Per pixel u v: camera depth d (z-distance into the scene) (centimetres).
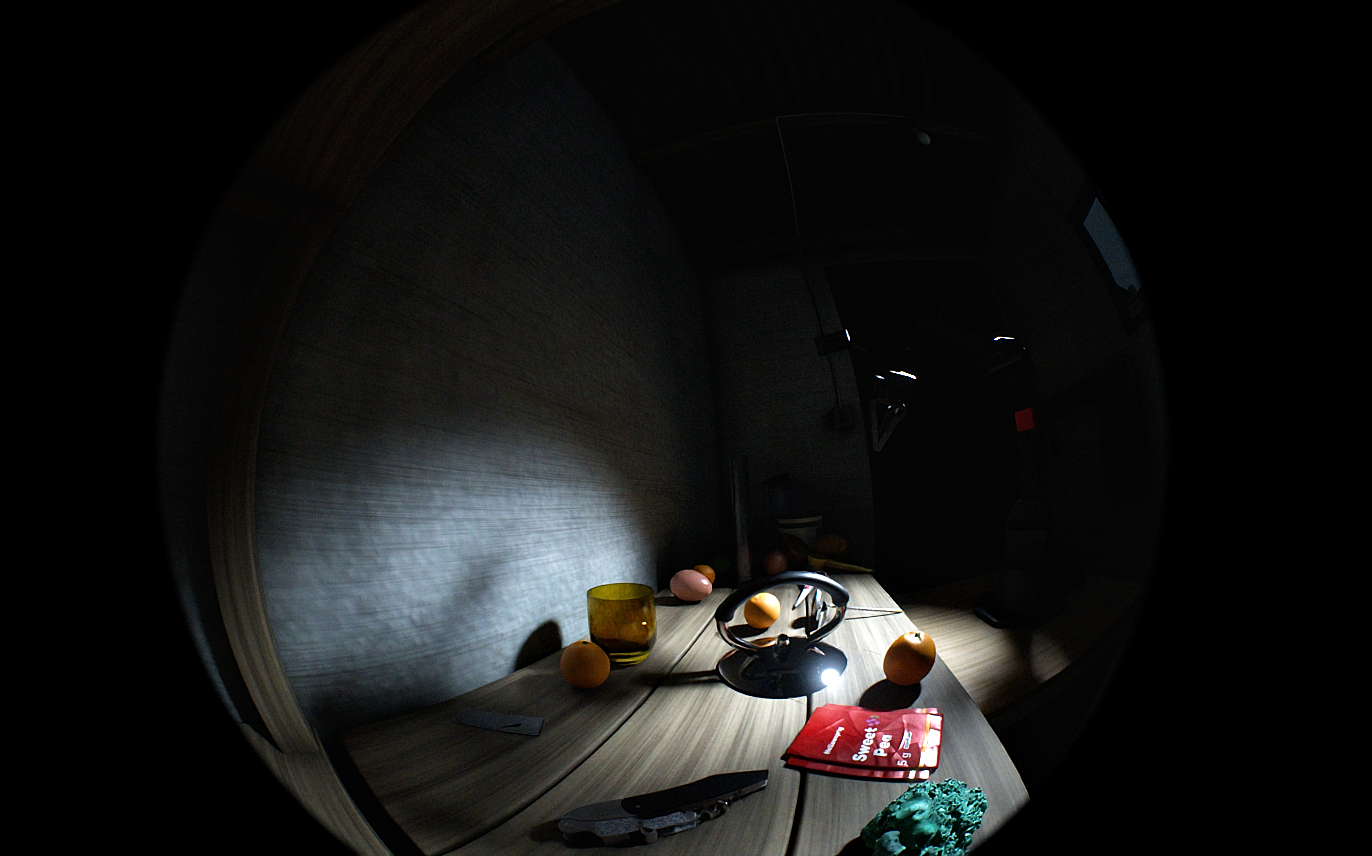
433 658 19.4
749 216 108.9
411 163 16.8
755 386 126.2
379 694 12.9
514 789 9.7
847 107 47.2
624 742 16.6
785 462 117.4
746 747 15.0
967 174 48.7
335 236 12.2
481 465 29.5
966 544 84.8
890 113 40.6
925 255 97.3
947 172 54.5
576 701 22.0
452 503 25.6
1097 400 25.8
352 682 11.1
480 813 6.6
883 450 106.6
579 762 14.1
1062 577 17.7
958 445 92.0
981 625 26.4
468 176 25.0
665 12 22.7
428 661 18.8
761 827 7.2
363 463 17.6
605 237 58.2
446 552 24.0
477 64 13.6
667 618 45.2
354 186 8.6
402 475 21.0
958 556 87.0
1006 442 80.3
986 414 86.5
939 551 91.7
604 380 53.9
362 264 15.8
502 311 33.1
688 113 64.1
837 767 10.3
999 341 28.6
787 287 125.2
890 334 30.2
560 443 41.8
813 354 117.7
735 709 20.3
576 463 44.6
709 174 89.6
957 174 51.9
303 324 11.6
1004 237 56.4
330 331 14.2
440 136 18.7
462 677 21.3
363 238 15.1
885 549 99.0
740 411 127.4
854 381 109.7
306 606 10.1
